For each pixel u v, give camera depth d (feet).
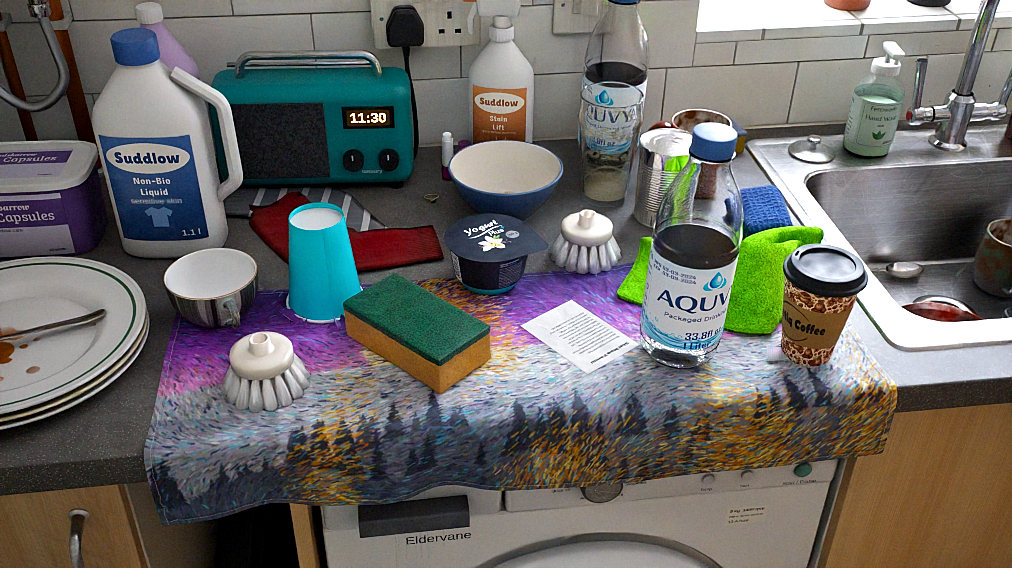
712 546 4.035
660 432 3.368
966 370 3.521
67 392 3.217
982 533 4.148
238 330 3.654
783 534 4.054
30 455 3.130
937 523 4.070
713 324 3.368
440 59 4.628
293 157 4.344
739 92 4.945
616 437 3.340
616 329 3.685
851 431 3.491
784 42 4.825
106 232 4.194
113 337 3.415
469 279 3.788
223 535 4.979
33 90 4.449
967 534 4.138
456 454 3.315
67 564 3.511
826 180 4.733
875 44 4.901
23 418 3.158
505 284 3.799
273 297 3.821
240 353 3.298
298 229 3.524
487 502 3.678
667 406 3.341
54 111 4.516
